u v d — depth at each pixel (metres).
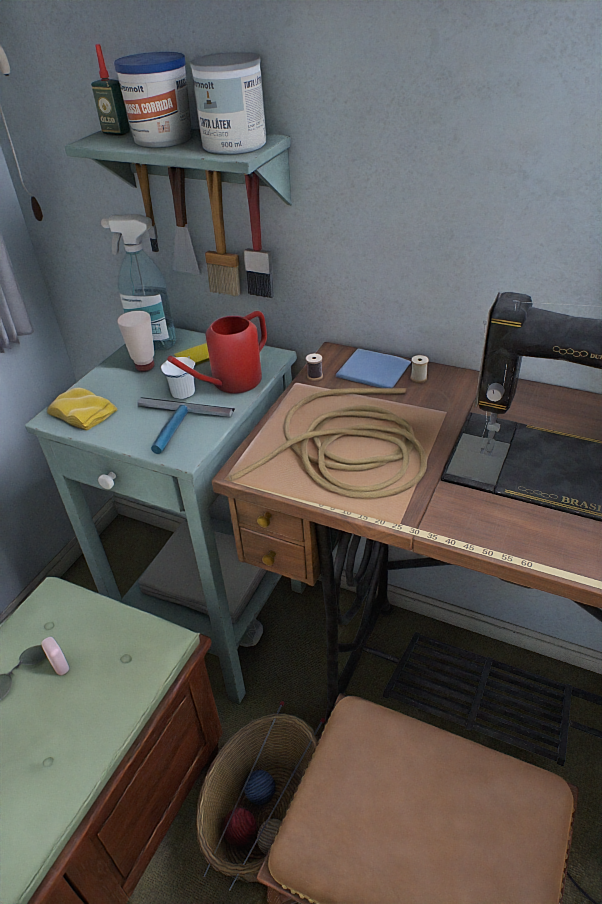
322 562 1.112
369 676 1.597
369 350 1.293
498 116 0.958
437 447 1.059
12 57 1.248
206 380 1.193
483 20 0.896
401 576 1.682
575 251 1.026
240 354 1.188
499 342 0.888
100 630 1.183
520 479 0.986
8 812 0.951
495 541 0.902
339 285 1.243
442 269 1.137
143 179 1.243
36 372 1.634
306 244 1.221
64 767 0.998
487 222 1.056
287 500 0.986
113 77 1.183
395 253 1.156
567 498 0.950
